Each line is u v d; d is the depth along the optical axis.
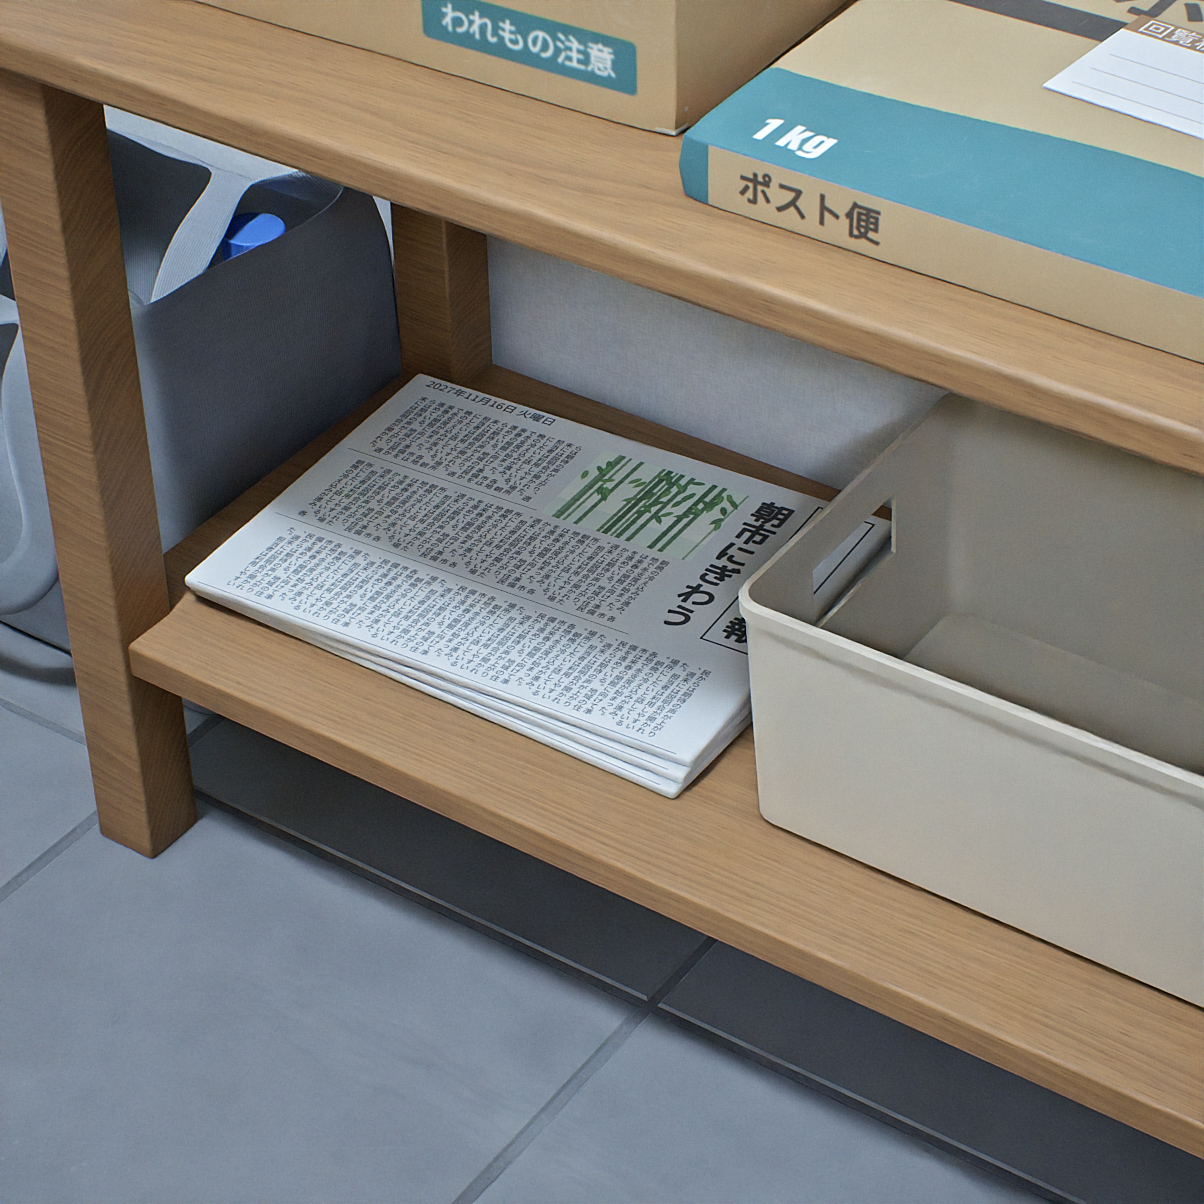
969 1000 1.204
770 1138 1.322
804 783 1.257
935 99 1.096
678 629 1.369
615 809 1.299
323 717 1.352
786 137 1.075
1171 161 1.056
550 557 1.414
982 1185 1.298
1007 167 1.055
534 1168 1.311
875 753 1.221
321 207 1.569
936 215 1.031
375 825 1.490
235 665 1.383
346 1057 1.365
